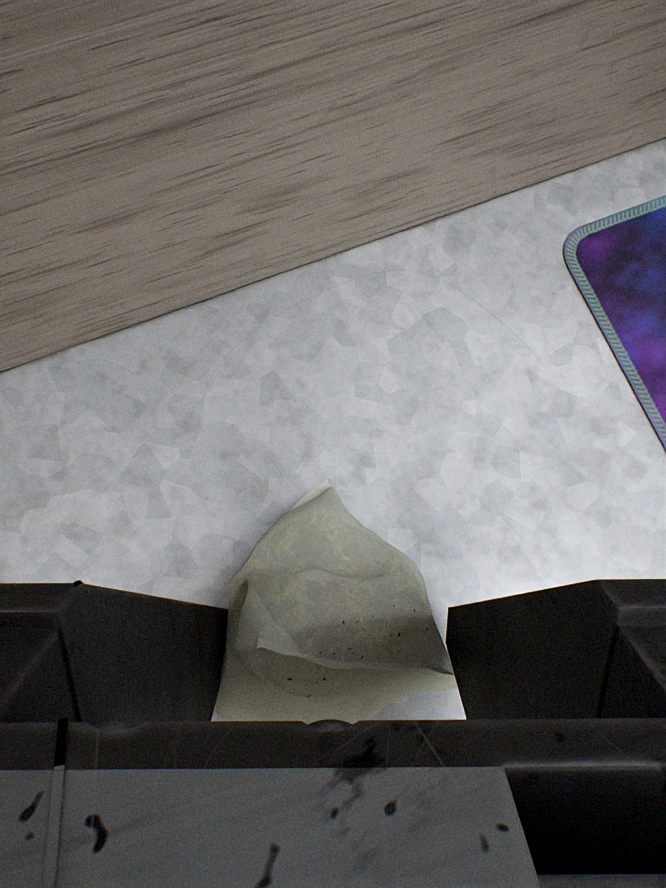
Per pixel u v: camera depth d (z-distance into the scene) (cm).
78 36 8.7
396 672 13.4
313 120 12.3
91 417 16.8
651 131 18.5
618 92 15.7
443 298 18.0
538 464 16.8
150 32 9.1
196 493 16.4
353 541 14.5
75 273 14.0
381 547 14.7
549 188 18.9
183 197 12.9
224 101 10.9
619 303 18.0
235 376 17.2
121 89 9.9
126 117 10.4
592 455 16.9
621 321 17.8
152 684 8.6
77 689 6.2
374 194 15.7
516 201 18.8
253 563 14.6
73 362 17.2
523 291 18.1
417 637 13.6
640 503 16.6
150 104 10.4
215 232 14.6
